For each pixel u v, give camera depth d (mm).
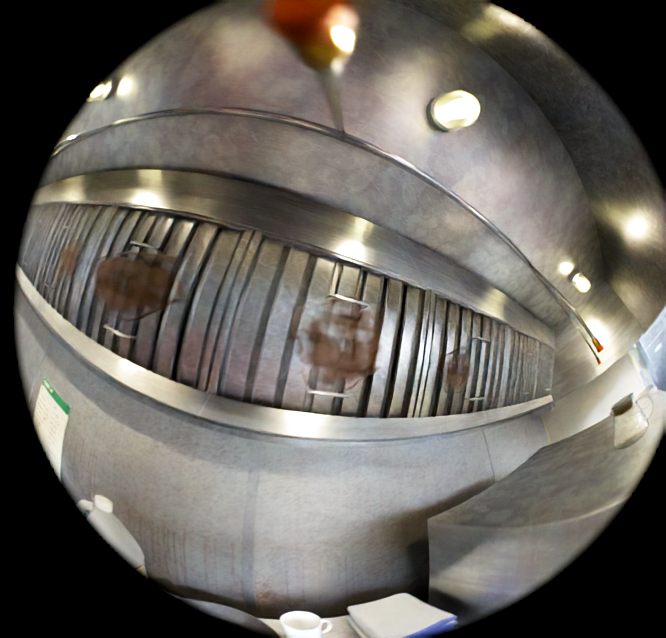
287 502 326
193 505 211
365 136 356
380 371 470
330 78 52
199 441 339
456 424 486
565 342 919
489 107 240
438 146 359
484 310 630
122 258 259
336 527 308
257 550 192
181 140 282
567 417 732
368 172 428
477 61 139
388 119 319
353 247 471
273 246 424
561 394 830
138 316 291
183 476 253
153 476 201
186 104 203
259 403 362
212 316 365
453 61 163
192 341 331
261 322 403
